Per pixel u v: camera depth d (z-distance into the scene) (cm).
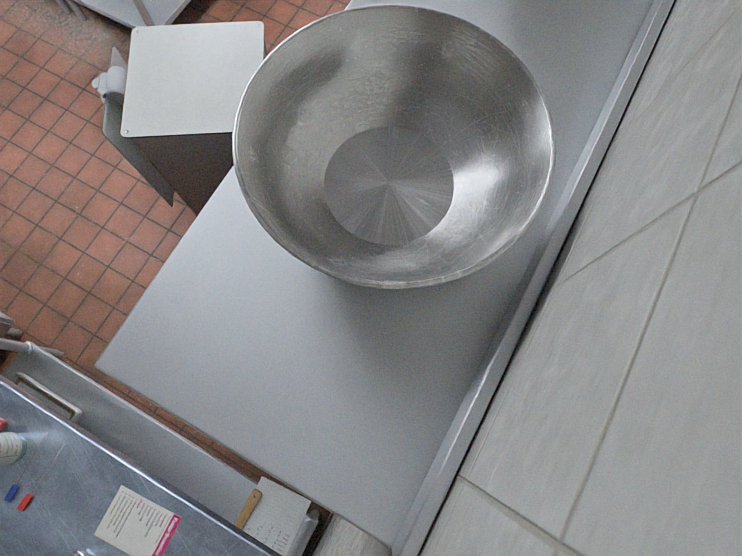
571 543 14.9
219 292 40.3
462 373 38.5
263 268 40.9
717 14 29.1
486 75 39.3
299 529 174.5
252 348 39.0
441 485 32.5
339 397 37.9
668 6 44.0
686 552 10.3
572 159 43.9
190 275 40.7
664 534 11.3
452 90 42.0
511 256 41.3
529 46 47.4
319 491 36.0
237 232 41.8
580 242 33.4
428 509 32.0
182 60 152.7
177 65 152.2
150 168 183.3
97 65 256.7
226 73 151.4
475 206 40.6
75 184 236.9
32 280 223.0
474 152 42.1
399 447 36.9
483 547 21.8
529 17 48.5
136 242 228.5
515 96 38.0
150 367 38.5
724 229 15.7
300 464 36.5
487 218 39.1
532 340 32.4
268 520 175.2
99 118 247.5
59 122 246.7
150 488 115.3
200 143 154.0
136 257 226.4
